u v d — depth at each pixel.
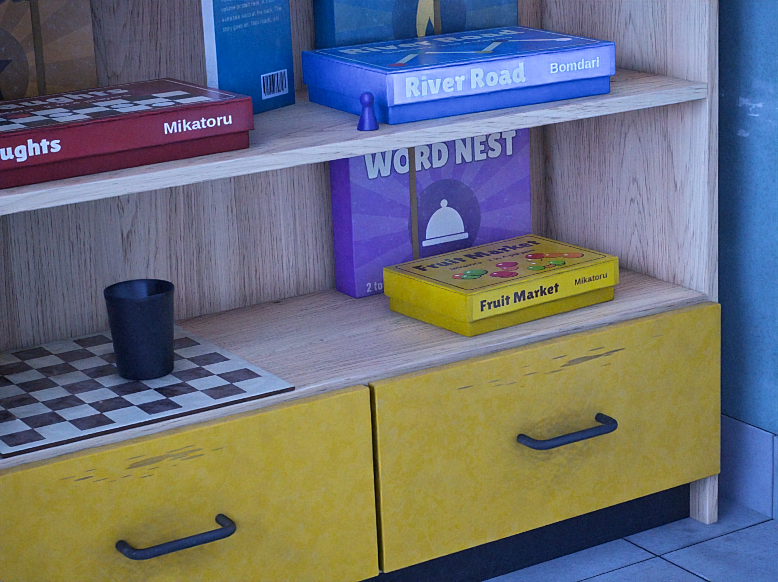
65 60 1.814
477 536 1.884
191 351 1.872
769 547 2.012
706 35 1.933
